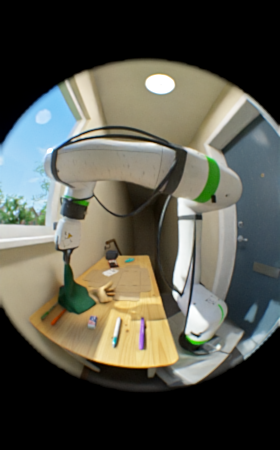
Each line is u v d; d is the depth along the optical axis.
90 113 0.418
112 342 0.144
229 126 0.414
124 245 2.702
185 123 0.830
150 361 0.088
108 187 1.310
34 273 0.210
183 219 0.376
